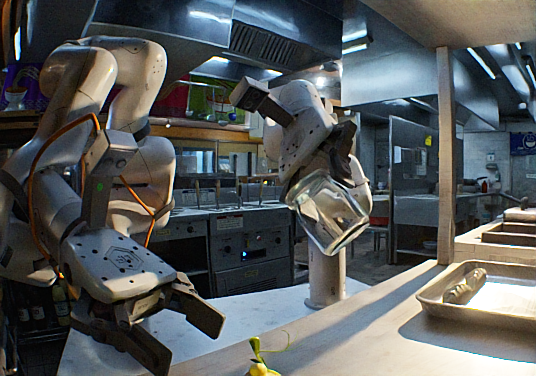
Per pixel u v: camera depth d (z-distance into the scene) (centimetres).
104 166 23.9
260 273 223.4
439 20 57.4
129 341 19.5
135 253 27.3
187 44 169.8
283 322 72.4
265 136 60.0
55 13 102.7
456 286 49.7
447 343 36.9
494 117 520.7
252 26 201.6
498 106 600.7
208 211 199.3
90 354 43.5
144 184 243.0
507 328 38.6
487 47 204.6
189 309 29.0
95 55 30.1
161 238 164.1
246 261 215.5
